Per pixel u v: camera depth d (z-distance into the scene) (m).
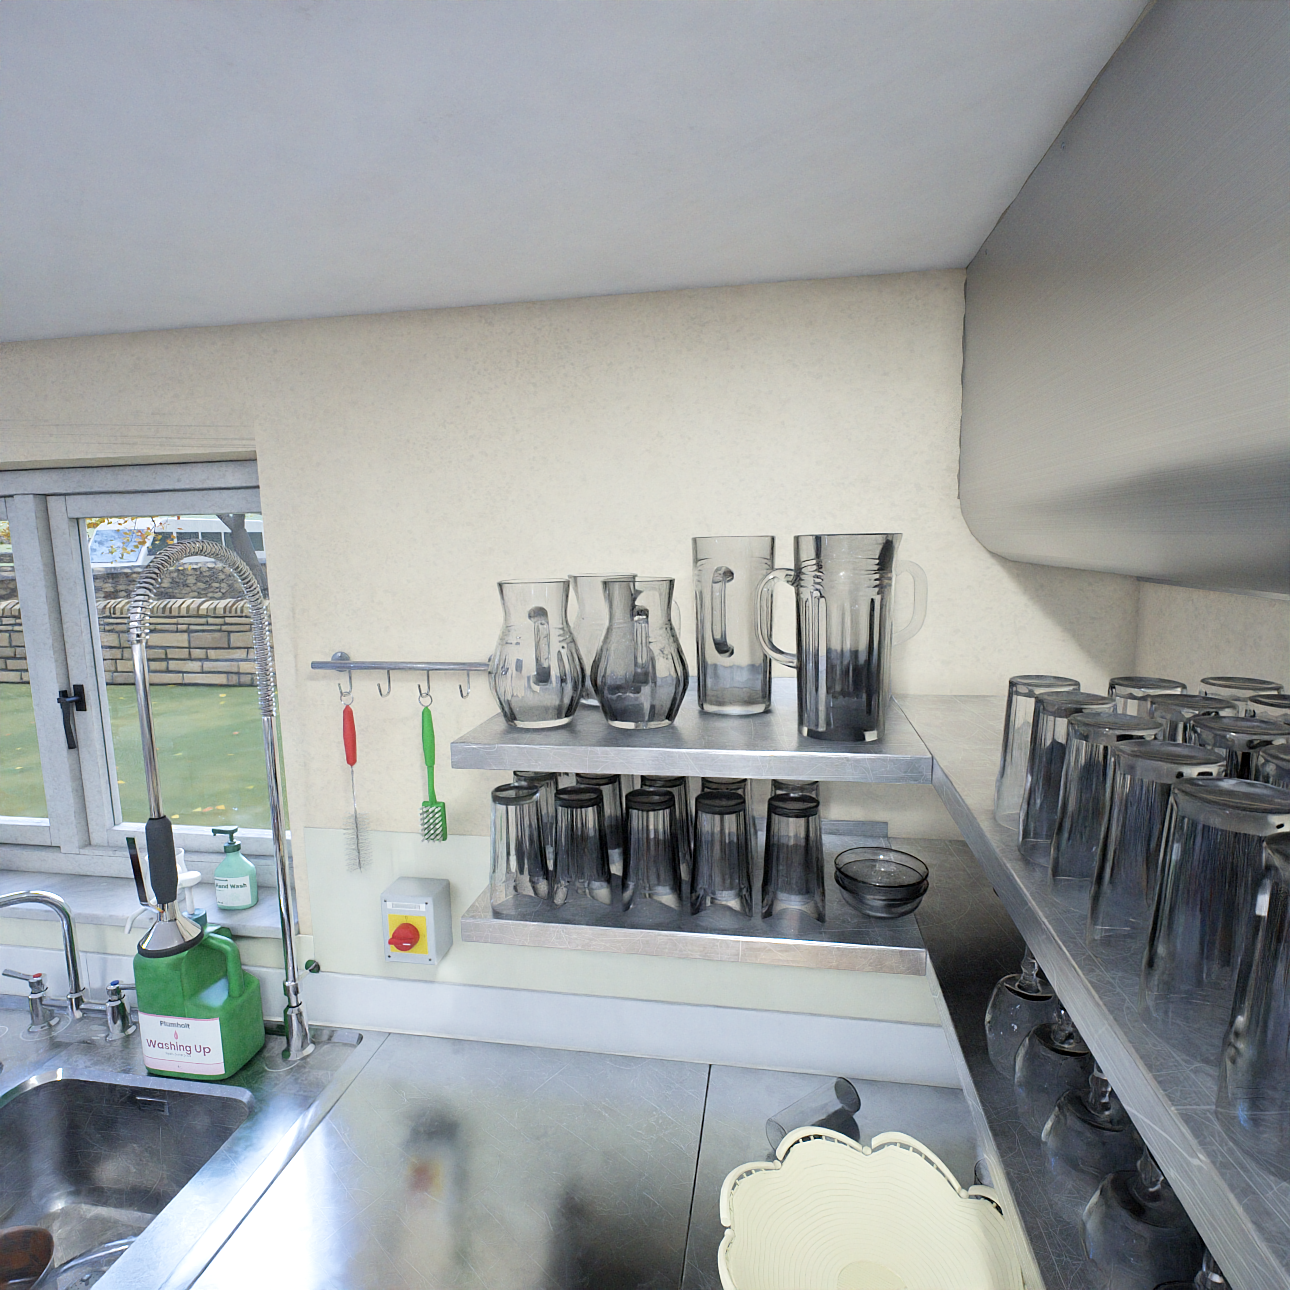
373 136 0.729
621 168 0.803
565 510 1.285
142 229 0.932
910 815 1.257
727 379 1.210
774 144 0.760
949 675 1.215
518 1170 1.147
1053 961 0.493
